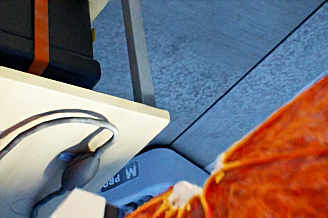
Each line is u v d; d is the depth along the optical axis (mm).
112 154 1067
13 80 852
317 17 1696
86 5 1291
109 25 1600
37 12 1166
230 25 1671
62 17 1220
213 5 1593
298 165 60
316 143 60
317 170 56
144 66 1073
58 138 997
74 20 1237
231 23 1665
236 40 1731
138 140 1039
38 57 1095
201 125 2101
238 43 1744
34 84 871
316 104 68
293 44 1785
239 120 2109
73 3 1268
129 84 1836
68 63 1135
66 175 1031
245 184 68
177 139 2160
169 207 84
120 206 2139
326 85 69
